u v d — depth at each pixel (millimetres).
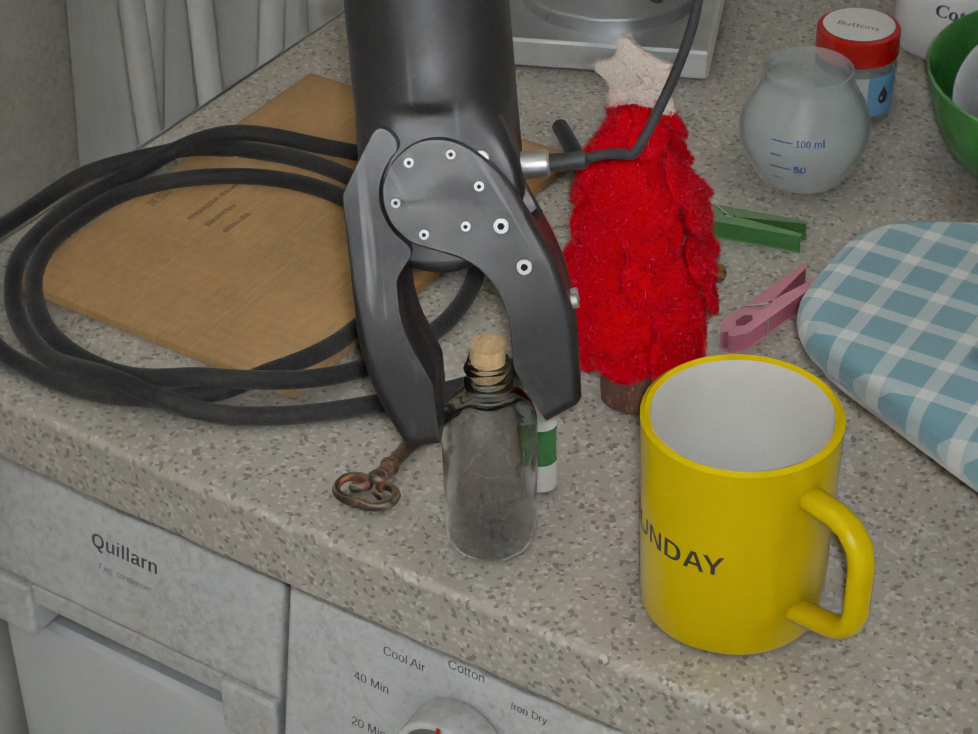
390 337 865
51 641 1206
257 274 1117
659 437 857
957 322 928
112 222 1159
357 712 1073
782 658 895
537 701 1006
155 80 1613
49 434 1033
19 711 1270
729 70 1292
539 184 1183
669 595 889
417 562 945
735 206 1172
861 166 1203
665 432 902
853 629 856
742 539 855
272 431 1020
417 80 853
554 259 863
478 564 944
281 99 1262
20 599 1180
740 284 1112
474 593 929
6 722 1263
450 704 1029
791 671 888
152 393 1021
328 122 1240
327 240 1142
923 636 904
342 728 1083
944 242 977
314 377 1035
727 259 1131
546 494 981
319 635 1068
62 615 1172
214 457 1005
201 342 1070
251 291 1105
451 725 1017
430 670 1036
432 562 945
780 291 1089
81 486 1040
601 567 941
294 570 981
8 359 1057
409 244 862
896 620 912
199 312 1091
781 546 861
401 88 856
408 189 853
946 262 964
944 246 975
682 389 898
